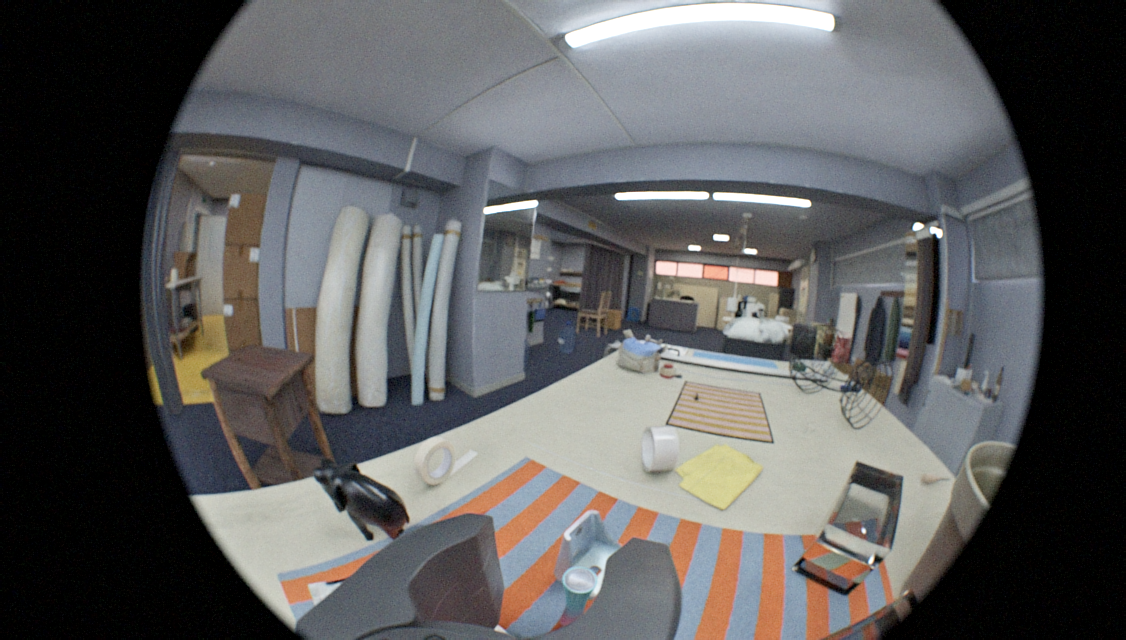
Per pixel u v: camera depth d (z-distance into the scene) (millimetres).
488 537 75
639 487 385
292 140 746
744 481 357
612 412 684
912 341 950
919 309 901
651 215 4244
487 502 304
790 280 6427
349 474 165
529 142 2009
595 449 505
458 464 379
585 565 209
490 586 58
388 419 1444
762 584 134
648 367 1007
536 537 254
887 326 1711
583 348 4328
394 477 288
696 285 7856
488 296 2261
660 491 372
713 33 679
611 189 2236
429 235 2428
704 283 7736
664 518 302
